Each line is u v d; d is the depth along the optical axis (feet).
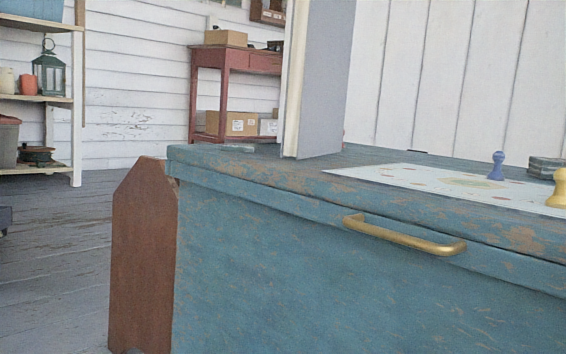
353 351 1.676
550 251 1.176
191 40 11.129
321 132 2.347
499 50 2.870
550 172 2.095
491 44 2.900
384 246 1.563
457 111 3.068
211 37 10.447
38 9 7.711
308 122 2.196
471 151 3.012
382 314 1.583
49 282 4.403
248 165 1.942
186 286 2.396
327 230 1.729
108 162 10.237
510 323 1.302
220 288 2.199
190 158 2.223
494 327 1.331
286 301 1.898
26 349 3.318
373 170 1.903
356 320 1.660
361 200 1.553
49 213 6.617
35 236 5.631
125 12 9.966
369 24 3.489
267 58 11.012
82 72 8.329
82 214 6.679
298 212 1.754
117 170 10.232
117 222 3.173
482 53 2.938
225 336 2.190
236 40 10.257
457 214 1.333
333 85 2.397
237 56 10.415
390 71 3.384
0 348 3.316
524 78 2.782
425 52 3.194
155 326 2.925
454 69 3.062
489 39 2.907
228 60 10.246
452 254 1.269
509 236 1.238
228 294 2.159
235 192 2.005
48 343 3.404
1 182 8.278
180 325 2.452
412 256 1.493
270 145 2.686
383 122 3.443
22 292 4.170
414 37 3.244
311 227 1.783
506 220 1.260
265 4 12.071
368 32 3.498
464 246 1.306
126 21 10.036
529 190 1.691
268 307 1.975
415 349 1.505
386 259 1.560
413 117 3.283
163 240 2.815
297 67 2.113
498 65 2.877
